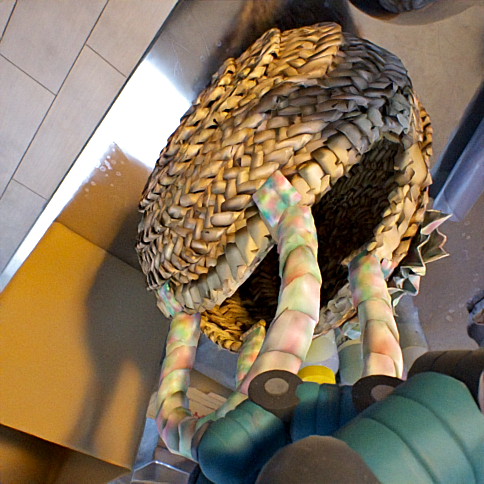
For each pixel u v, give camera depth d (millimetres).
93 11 1133
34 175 1502
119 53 1203
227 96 233
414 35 357
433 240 246
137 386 465
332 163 190
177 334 224
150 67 387
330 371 448
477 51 363
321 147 194
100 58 1215
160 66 386
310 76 206
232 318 343
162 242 245
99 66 1231
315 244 173
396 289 230
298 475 52
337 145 191
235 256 199
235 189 203
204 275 215
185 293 226
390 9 249
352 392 91
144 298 548
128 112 418
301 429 89
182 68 386
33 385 388
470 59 368
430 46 362
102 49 1198
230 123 217
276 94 203
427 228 227
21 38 1190
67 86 1276
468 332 621
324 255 354
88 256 523
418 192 220
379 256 215
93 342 458
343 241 343
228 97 222
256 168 196
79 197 492
